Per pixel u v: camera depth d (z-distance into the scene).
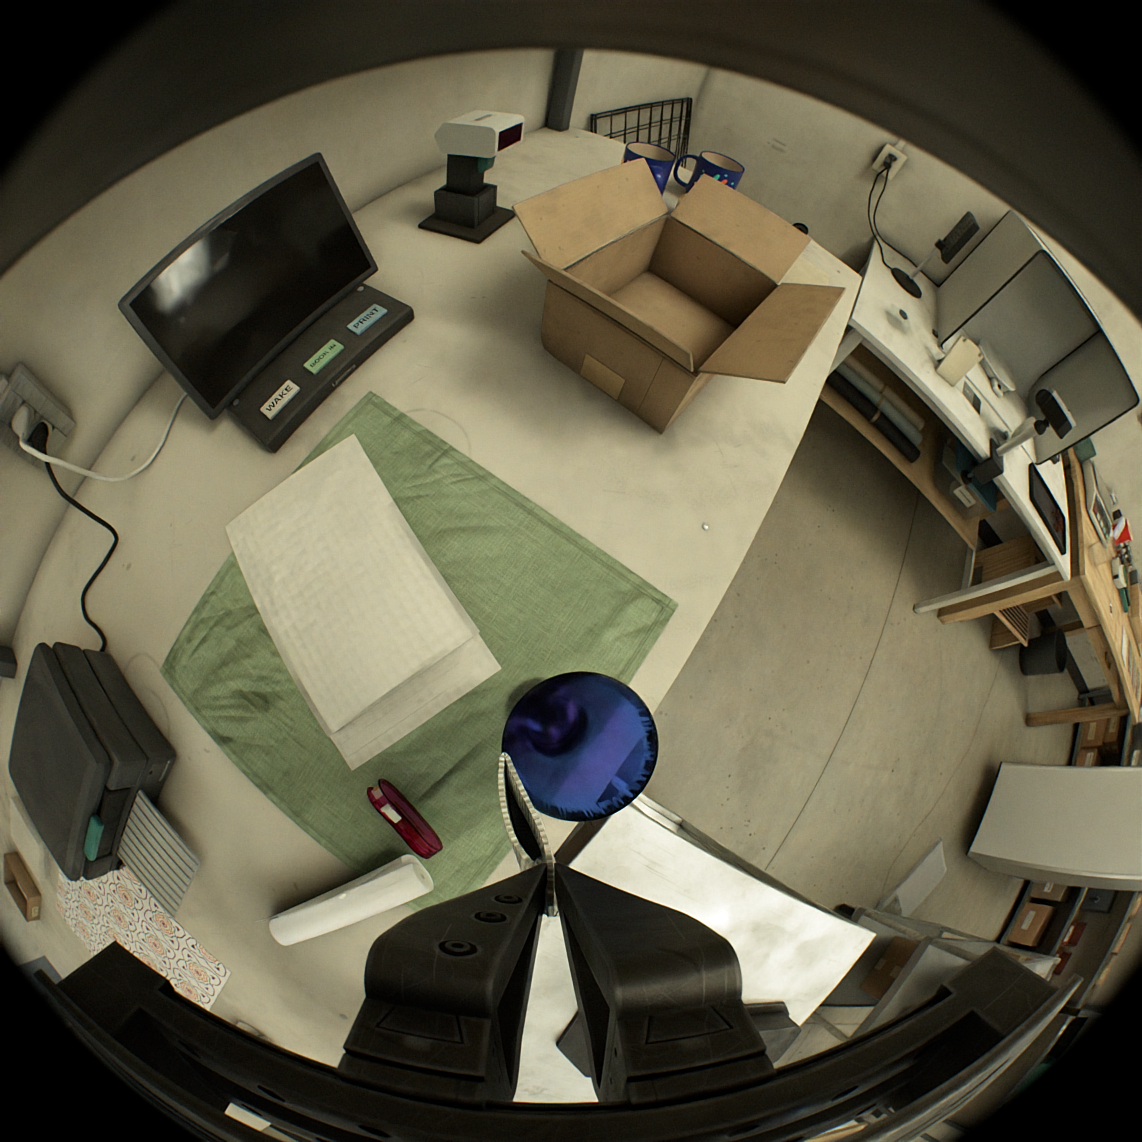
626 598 0.397
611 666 0.379
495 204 0.497
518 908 0.071
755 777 1.238
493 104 0.510
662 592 0.404
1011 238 0.555
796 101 0.769
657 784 1.196
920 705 1.394
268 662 0.331
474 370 0.440
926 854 1.206
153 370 0.370
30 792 0.120
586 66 0.548
